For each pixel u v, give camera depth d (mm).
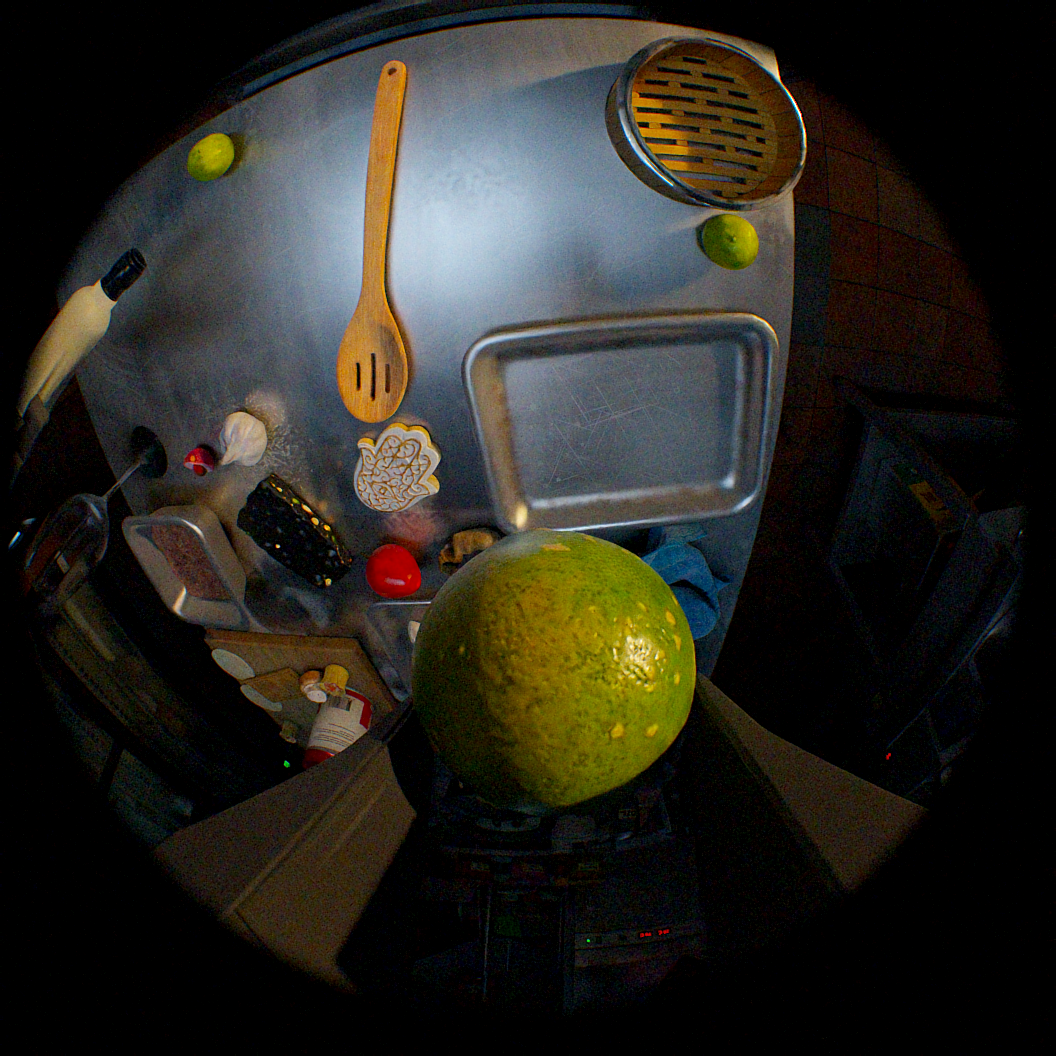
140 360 343
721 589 496
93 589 1019
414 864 70
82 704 973
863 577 1644
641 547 461
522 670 63
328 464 416
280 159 248
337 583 511
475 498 433
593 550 78
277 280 311
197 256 289
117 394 364
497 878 1833
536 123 243
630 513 418
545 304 327
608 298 322
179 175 236
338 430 395
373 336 333
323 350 350
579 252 302
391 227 292
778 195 212
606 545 82
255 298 319
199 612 487
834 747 2302
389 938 52
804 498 1414
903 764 681
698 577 456
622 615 68
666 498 418
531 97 229
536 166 264
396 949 52
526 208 284
